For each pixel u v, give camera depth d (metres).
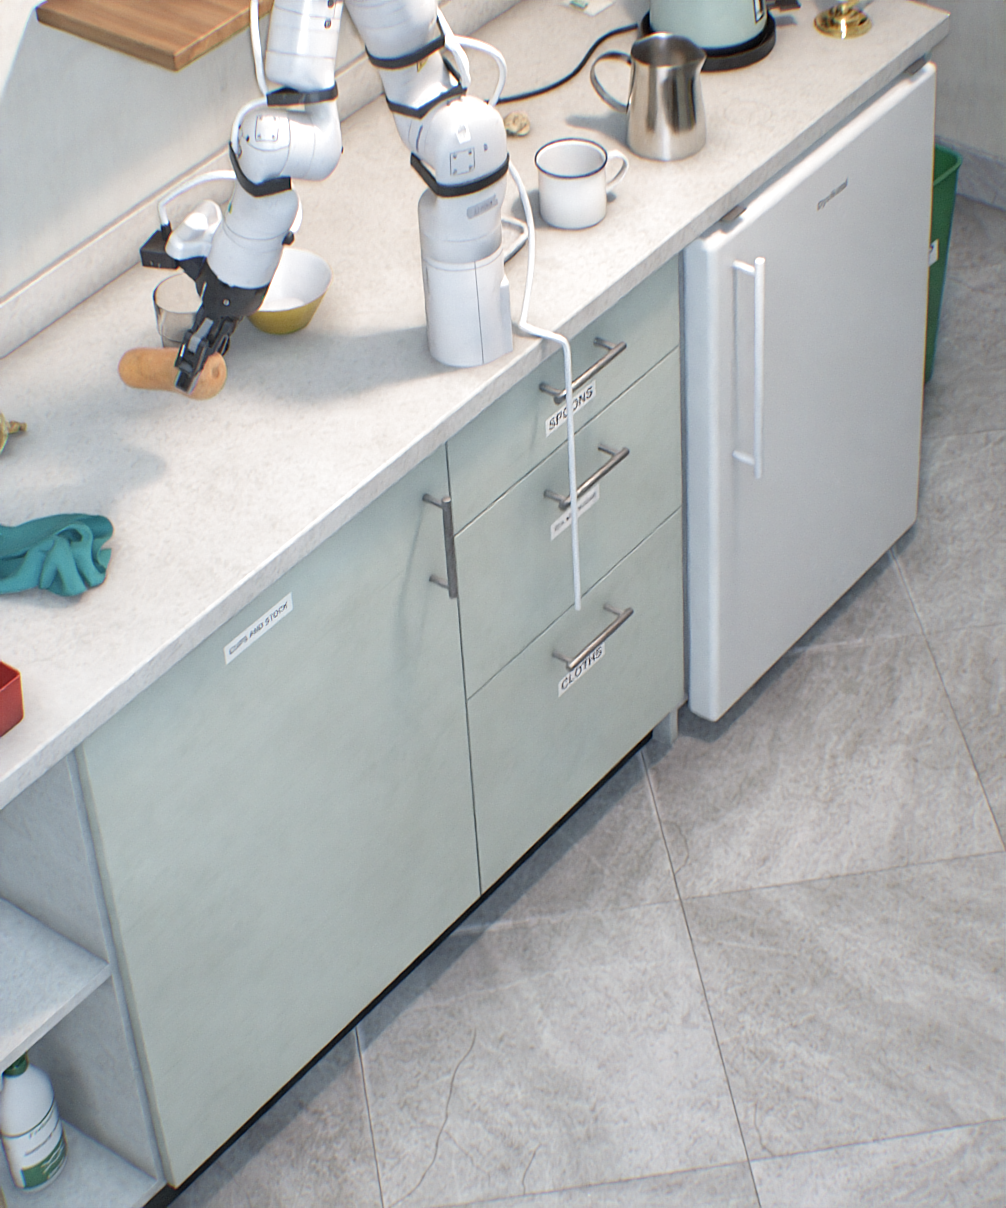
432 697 3.490
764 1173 3.535
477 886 3.766
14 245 3.328
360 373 3.306
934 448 4.604
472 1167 3.566
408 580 3.346
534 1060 3.693
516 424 3.408
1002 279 4.951
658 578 3.850
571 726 3.809
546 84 3.771
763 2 3.780
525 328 3.337
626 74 3.782
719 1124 3.598
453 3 3.818
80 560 3.036
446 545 3.321
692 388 3.728
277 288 3.419
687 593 3.969
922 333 4.158
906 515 4.358
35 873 3.169
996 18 4.897
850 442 4.097
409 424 3.229
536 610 3.616
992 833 3.956
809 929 3.840
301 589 3.173
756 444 3.770
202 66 3.478
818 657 4.245
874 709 4.155
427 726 3.506
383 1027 3.748
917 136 3.906
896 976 3.769
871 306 3.987
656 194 3.559
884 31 3.842
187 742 3.106
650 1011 3.747
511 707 3.658
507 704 3.647
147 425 3.252
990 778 4.037
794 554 4.085
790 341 3.826
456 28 3.846
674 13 3.751
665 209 3.532
